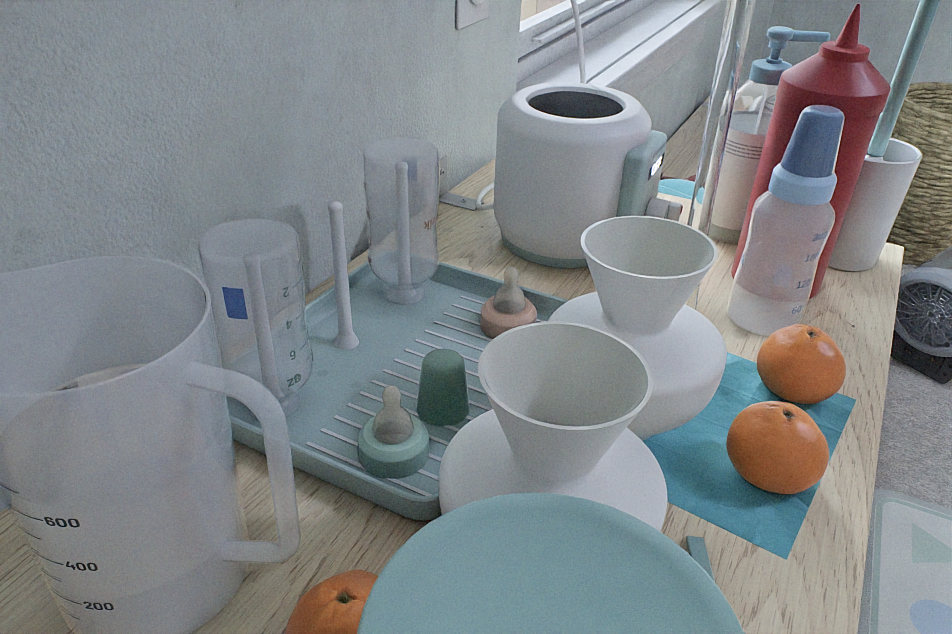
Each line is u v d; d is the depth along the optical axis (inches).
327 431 19.90
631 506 14.31
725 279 27.61
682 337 18.60
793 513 18.38
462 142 34.65
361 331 23.79
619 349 14.63
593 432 12.64
